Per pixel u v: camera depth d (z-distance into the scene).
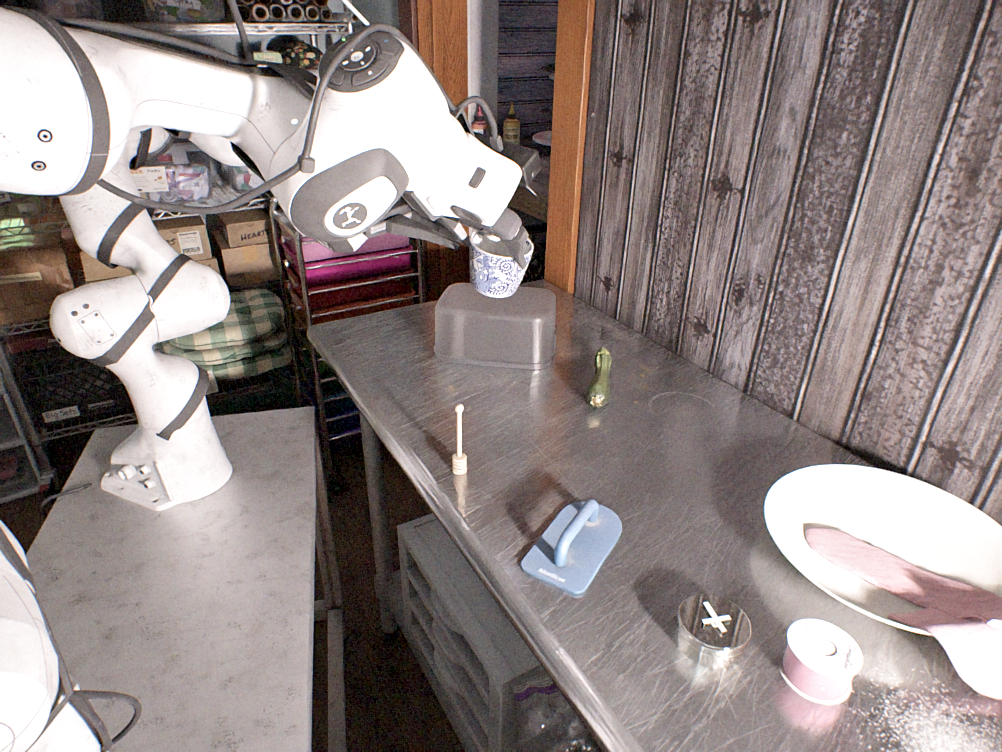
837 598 0.675
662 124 1.181
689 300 1.222
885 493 0.854
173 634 0.890
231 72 0.570
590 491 0.890
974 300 0.798
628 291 1.372
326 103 0.527
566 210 1.477
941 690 0.629
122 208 0.997
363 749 1.480
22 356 2.040
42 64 0.388
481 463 0.944
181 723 0.778
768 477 0.919
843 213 0.921
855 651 0.620
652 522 0.836
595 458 0.956
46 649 0.471
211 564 1.004
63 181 0.427
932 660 0.658
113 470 1.159
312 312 1.975
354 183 0.553
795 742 0.583
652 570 0.763
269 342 1.908
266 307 1.962
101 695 0.544
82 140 0.413
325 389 2.122
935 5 0.764
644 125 1.222
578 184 1.428
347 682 1.629
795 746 0.580
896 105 0.826
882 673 0.645
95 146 0.421
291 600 0.943
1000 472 0.816
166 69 0.519
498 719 1.101
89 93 0.408
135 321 0.973
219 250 2.232
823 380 1.011
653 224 1.261
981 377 0.811
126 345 0.978
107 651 0.866
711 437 1.005
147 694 0.811
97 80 0.414
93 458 1.242
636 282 1.344
